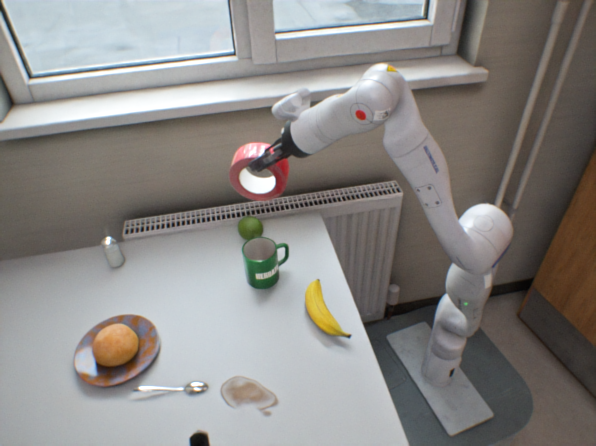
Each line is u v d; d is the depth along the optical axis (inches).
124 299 39.85
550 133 54.71
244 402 32.19
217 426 30.90
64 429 30.95
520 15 43.82
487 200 60.20
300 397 32.36
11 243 49.09
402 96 26.25
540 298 65.83
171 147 45.56
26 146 42.28
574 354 62.27
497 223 28.89
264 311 38.40
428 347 48.53
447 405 48.84
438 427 47.42
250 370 34.14
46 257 44.24
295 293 39.81
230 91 43.69
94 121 40.72
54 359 35.30
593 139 56.86
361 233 53.90
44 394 33.01
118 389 33.21
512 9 43.25
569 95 51.49
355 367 34.07
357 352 35.06
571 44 44.09
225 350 35.56
